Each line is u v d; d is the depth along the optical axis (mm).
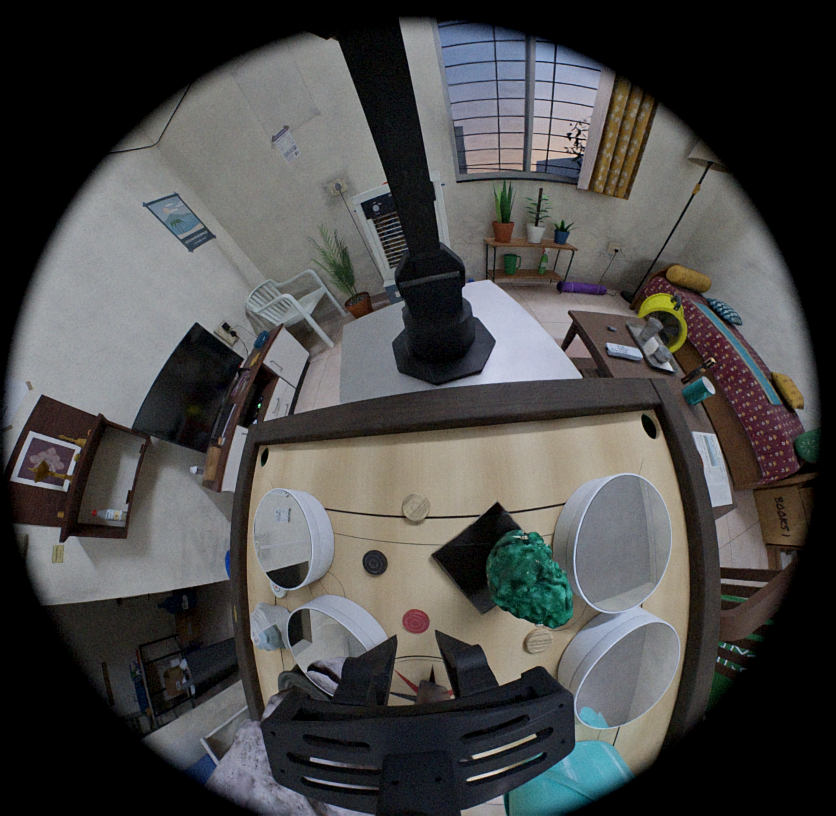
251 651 130
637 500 87
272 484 255
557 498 149
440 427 207
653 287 503
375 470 216
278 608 153
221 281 708
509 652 96
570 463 157
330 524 200
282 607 164
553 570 62
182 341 482
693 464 74
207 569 564
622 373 364
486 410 188
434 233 132
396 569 166
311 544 158
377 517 194
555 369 253
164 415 430
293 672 97
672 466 99
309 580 149
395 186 80
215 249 559
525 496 161
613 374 375
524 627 105
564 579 56
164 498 447
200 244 440
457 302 233
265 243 801
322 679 86
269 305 956
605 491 104
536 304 1088
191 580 440
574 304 1000
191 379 569
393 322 403
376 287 1437
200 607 815
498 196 578
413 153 52
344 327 460
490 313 338
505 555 81
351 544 188
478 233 908
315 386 1327
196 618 728
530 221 662
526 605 56
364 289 1447
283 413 1136
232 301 851
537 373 260
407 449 216
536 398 176
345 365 385
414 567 163
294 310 1231
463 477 187
